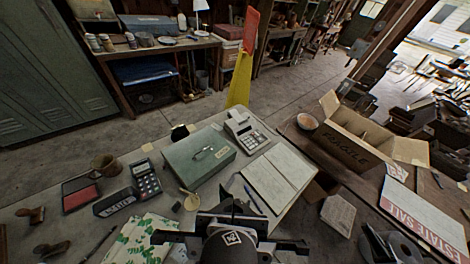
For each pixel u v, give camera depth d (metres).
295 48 3.431
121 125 1.714
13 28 0.951
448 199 0.906
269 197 0.704
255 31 0.942
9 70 1.042
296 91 2.990
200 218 0.166
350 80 1.193
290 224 1.334
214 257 0.111
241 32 2.012
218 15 2.329
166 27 1.571
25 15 0.951
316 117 1.234
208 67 2.541
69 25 1.416
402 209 0.778
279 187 0.747
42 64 1.128
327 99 0.950
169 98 2.029
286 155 0.895
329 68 4.230
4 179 1.182
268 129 1.027
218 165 0.694
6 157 1.287
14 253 0.461
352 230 1.395
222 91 2.529
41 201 0.556
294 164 0.861
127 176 0.668
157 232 0.158
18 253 0.462
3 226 0.489
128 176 0.669
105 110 1.624
